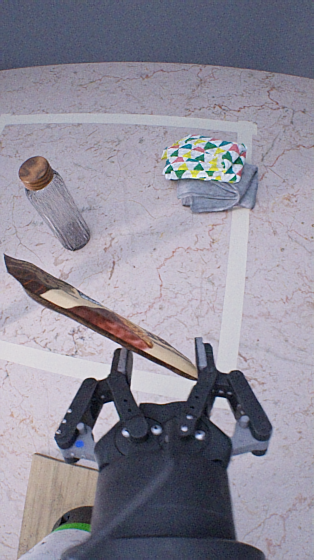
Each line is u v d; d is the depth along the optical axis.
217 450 0.182
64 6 0.722
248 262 0.641
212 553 0.104
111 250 0.673
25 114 0.846
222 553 0.105
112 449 0.188
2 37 0.821
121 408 0.208
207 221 0.679
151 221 0.689
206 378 0.233
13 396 0.586
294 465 0.507
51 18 0.760
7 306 0.650
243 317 0.605
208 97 0.807
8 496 0.519
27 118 0.838
